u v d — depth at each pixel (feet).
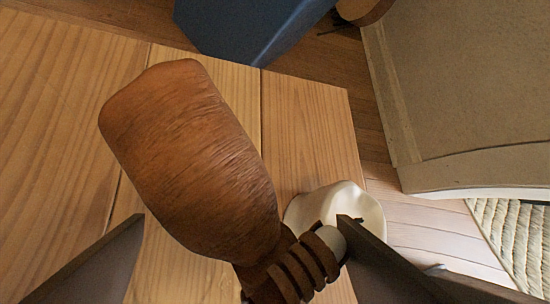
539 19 3.636
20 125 0.913
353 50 5.618
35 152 0.893
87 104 1.007
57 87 0.998
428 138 4.305
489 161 3.591
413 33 4.920
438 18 4.573
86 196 0.886
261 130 1.219
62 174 0.890
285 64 4.803
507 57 3.726
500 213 4.936
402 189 4.455
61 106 0.975
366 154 4.537
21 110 0.932
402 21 5.189
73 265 0.261
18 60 0.997
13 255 0.793
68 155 0.918
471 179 3.702
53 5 3.786
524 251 4.706
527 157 3.377
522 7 3.774
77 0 3.942
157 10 4.349
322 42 5.400
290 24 2.938
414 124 4.551
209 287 0.896
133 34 4.010
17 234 0.809
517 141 3.503
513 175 3.432
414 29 4.920
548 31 3.556
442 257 4.179
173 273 0.878
